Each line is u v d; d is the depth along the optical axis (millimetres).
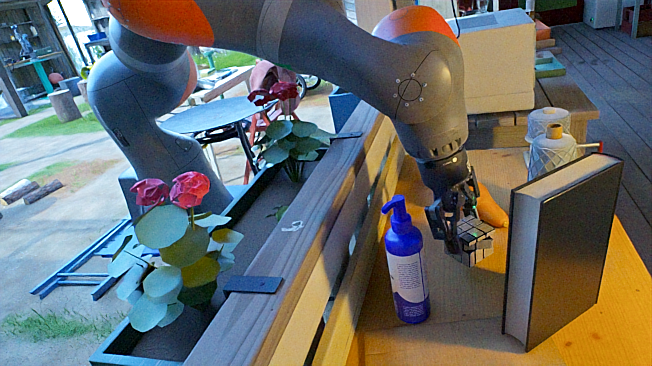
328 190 642
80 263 2358
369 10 1014
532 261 466
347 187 671
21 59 9216
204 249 505
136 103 909
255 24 555
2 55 8844
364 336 589
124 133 929
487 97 1152
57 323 1937
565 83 1303
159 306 483
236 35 572
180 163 995
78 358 1706
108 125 924
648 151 2322
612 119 2775
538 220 433
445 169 614
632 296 570
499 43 1081
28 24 9395
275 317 419
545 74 1384
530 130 912
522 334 520
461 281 657
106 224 2790
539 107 1165
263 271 489
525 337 515
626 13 4689
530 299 479
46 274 2353
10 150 5234
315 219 572
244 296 455
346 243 660
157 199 510
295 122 817
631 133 2548
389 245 548
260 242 694
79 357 1710
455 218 642
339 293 580
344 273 680
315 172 711
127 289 530
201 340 407
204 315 558
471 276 662
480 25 1139
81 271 2311
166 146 976
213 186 1068
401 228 538
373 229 738
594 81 3495
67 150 4710
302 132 781
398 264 552
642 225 1785
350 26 522
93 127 5521
